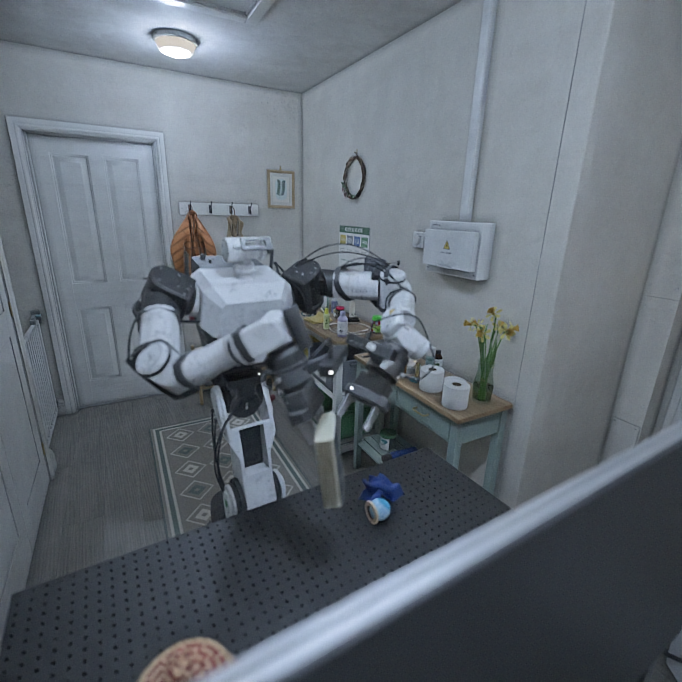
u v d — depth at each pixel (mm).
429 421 1812
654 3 1356
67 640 791
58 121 2571
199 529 1073
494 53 1662
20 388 2034
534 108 1540
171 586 910
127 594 888
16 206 2601
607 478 413
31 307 2791
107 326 3115
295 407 840
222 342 828
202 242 3119
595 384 1906
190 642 609
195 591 899
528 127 1571
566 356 1714
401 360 957
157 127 2850
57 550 1870
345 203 2874
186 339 3369
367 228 2656
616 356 1928
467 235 1765
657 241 1805
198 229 3056
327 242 3196
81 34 2241
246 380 1257
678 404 1910
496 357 1852
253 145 3193
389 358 860
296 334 827
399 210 2343
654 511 502
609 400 2023
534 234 1606
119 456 2583
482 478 2027
